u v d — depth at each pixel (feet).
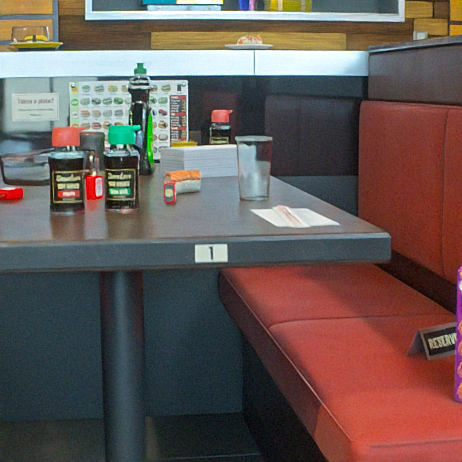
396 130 8.258
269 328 7.116
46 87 9.132
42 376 9.513
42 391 9.533
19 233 4.926
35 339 9.453
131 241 4.758
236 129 9.449
